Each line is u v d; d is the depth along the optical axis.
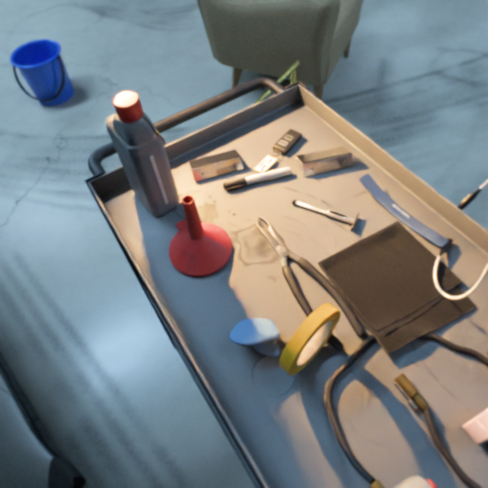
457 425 0.559
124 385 1.494
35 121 2.403
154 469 1.333
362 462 0.542
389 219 0.762
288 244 0.746
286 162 0.863
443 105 2.237
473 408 0.570
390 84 2.372
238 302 0.687
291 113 0.951
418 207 0.773
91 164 0.862
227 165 0.848
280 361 0.559
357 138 0.857
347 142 0.884
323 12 1.692
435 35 2.621
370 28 2.719
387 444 0.552
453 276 0.679
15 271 1.811
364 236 0.744
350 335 0.641
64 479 0.788
